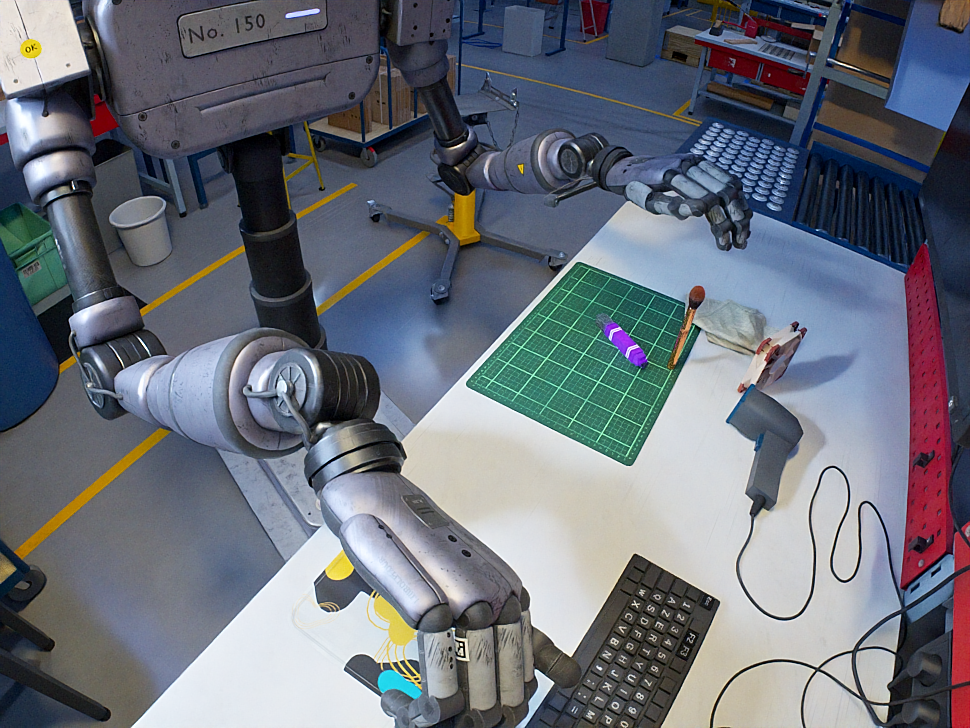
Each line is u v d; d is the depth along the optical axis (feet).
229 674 1.884
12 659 2.925
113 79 2.398
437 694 1.184
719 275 3.965
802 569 2.292
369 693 1.888
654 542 2.401
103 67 2.339
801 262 4.195
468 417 2.889
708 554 2.357
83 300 2.395
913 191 5.696
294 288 4.161
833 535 2.418
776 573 2.282
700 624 2.058
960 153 1.772
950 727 1.418
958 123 1.887
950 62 4.687
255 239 3.768
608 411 2.949
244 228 3.806
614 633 2.052
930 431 2.598
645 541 2.404
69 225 2.367
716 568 2.306
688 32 19.986
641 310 3.593
